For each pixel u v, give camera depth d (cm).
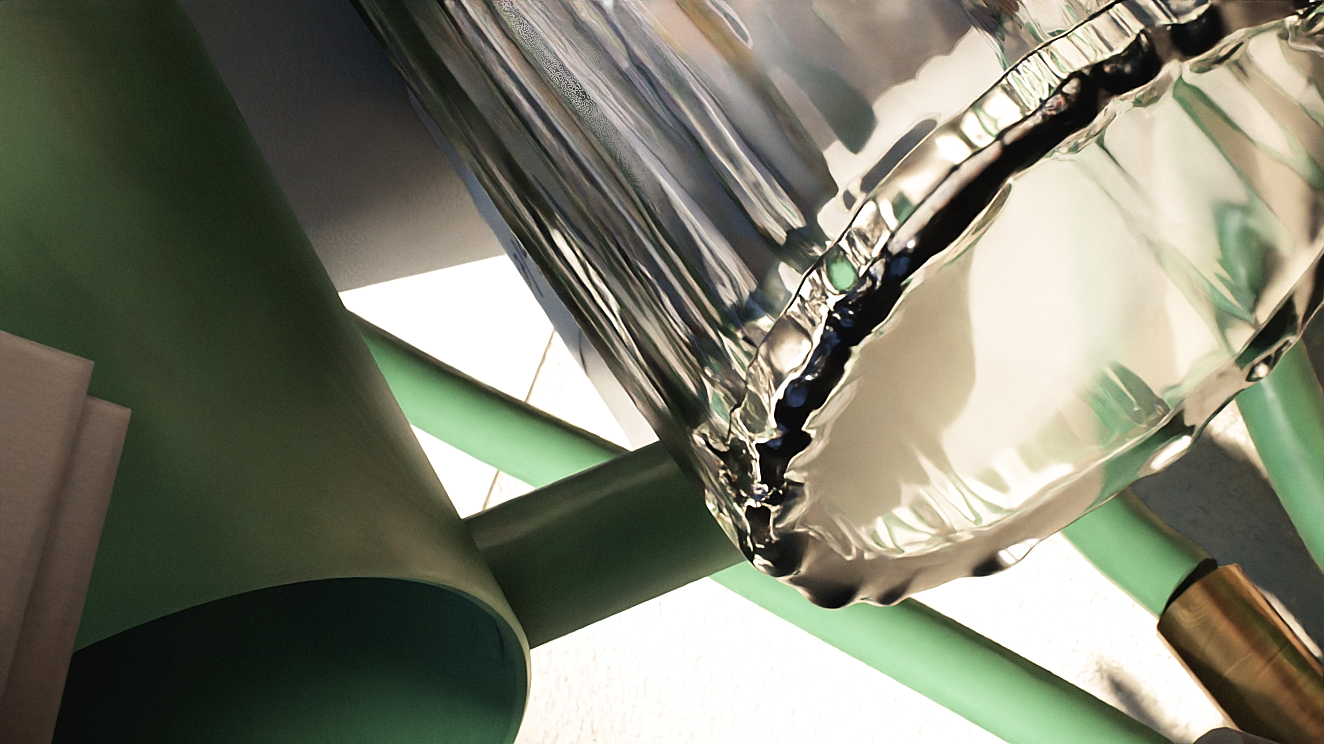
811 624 49.1
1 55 27.0
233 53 43.8
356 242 50.1
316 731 32.5
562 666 75.0
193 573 23.4
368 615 32.1
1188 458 52.4
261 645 33.5
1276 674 46.0
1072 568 56.1
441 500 27.3
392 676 31.7
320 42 45.0
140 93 28.1
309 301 27.8
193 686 33.8
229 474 24.4
